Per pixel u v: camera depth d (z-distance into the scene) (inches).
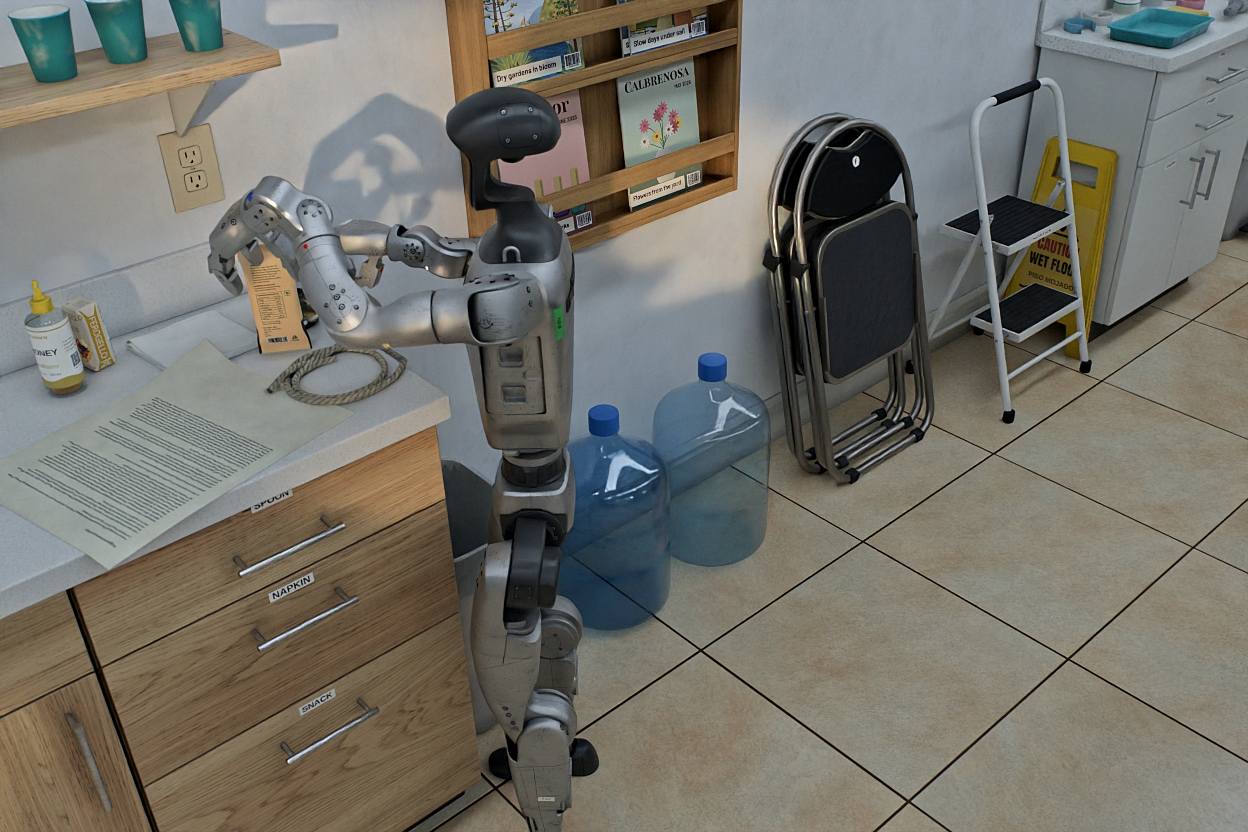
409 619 71.29
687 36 91.30
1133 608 101.29
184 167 70.94
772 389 121.42
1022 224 124.75
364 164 79.24
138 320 72.17
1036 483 116.90
